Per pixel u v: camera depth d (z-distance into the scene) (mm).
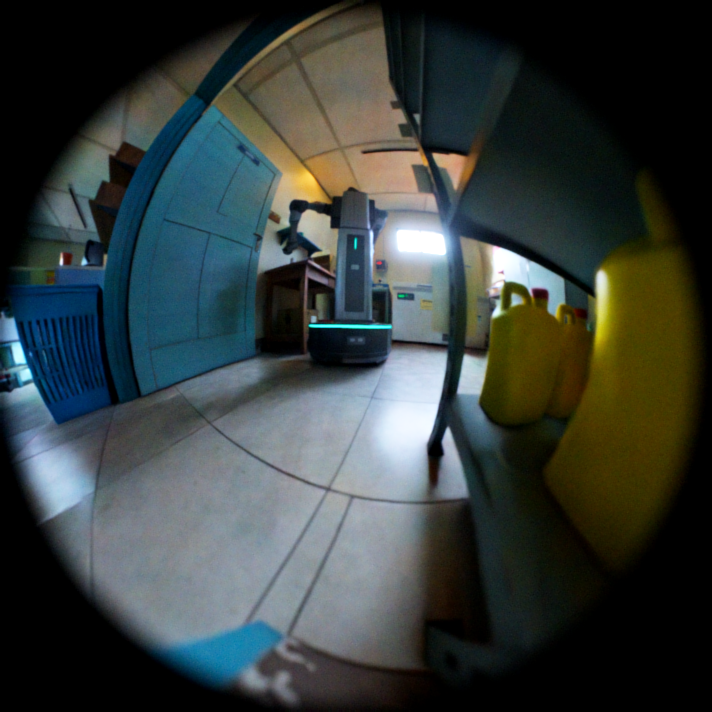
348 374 861
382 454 313
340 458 301
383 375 853
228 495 145
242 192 538
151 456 105
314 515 161
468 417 196
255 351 1209
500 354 172
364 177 1416
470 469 114
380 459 298
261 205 790
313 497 196
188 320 558
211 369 768
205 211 370
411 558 79
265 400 526
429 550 84
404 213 2317
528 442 100
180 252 360
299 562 74
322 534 126
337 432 393
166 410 281
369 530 136
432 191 205
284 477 229
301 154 799
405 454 307
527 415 131
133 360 219
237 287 907
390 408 518
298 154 787
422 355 1409
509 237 151
